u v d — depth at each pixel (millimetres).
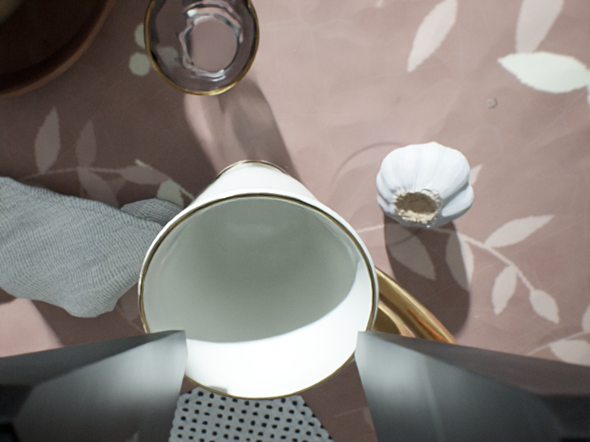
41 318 293
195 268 209
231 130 245
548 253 261
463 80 230
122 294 264
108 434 71
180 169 254
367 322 147
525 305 275
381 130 241
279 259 237
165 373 109
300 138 244
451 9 218
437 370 68
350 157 247
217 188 163
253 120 242
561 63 223
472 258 265
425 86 232
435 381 69
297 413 311
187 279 194
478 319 280
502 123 236
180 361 128
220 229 240
